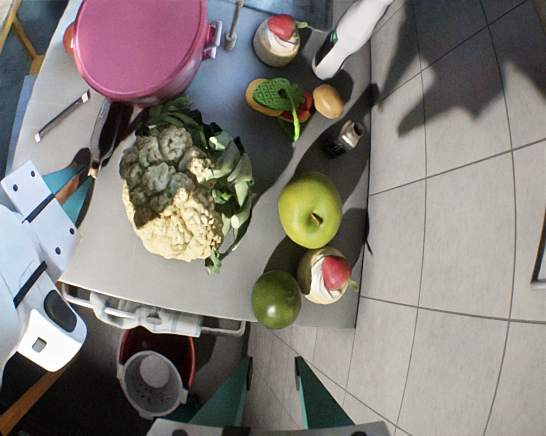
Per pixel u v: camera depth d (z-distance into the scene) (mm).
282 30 436
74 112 385
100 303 467
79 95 389
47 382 659
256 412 947
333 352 548
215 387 1221
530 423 148
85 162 388
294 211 391
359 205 515
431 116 375
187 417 1163
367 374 432
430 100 379
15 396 874
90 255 380
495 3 238
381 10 349
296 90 460
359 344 472
